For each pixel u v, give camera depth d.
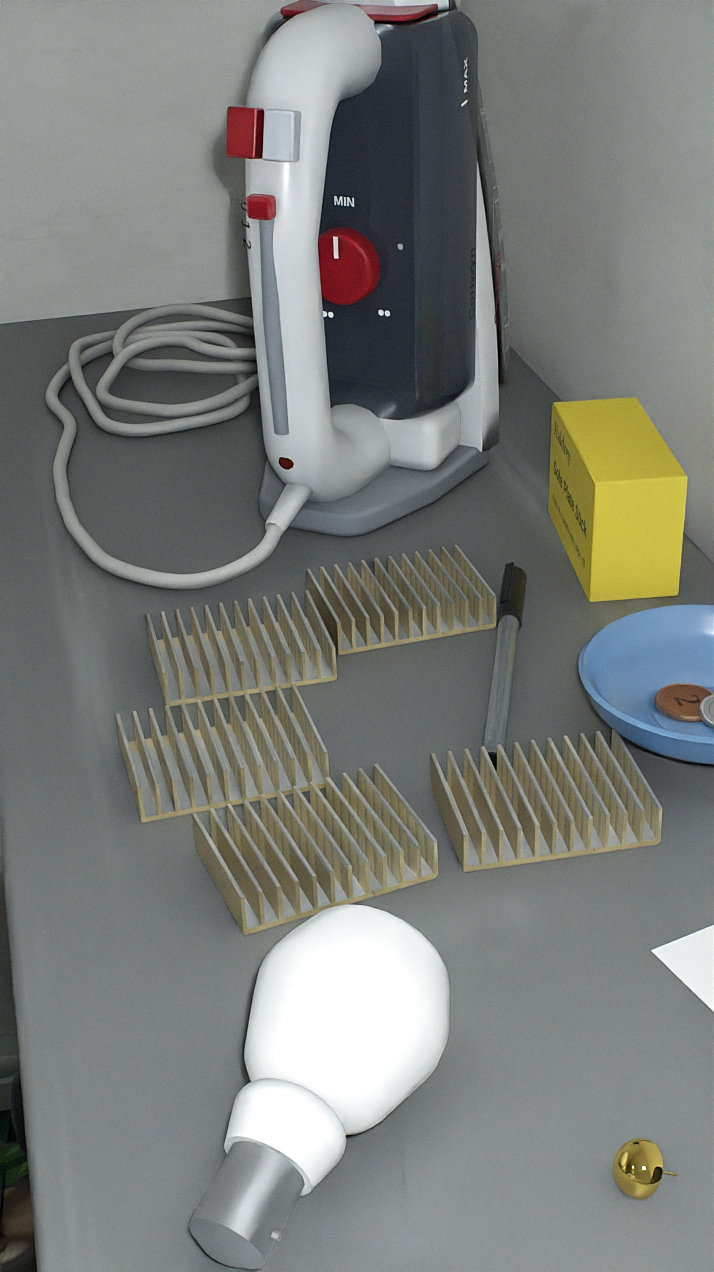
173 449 0.872
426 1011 0.442
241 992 0.510
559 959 0.519
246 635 0.669
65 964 0.524
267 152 0.666
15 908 0.549
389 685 0.662
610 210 0.849
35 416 0.917
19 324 1.050
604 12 0.819
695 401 0.779
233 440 0.880
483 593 0.703
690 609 0.658
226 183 1.087
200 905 0.547
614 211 0.843
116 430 0.886
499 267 0.790
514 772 0.580
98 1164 0.453
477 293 0.792
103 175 1.065
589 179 0.871
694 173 0.744
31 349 1.010
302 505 0.760
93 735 0.637
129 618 0.716
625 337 0.854
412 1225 0.432
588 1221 0.431
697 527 0.798
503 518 0.789
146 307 1.116
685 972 0.511
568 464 0.736
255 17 1.039
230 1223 0.407
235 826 0.563
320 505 0.778
